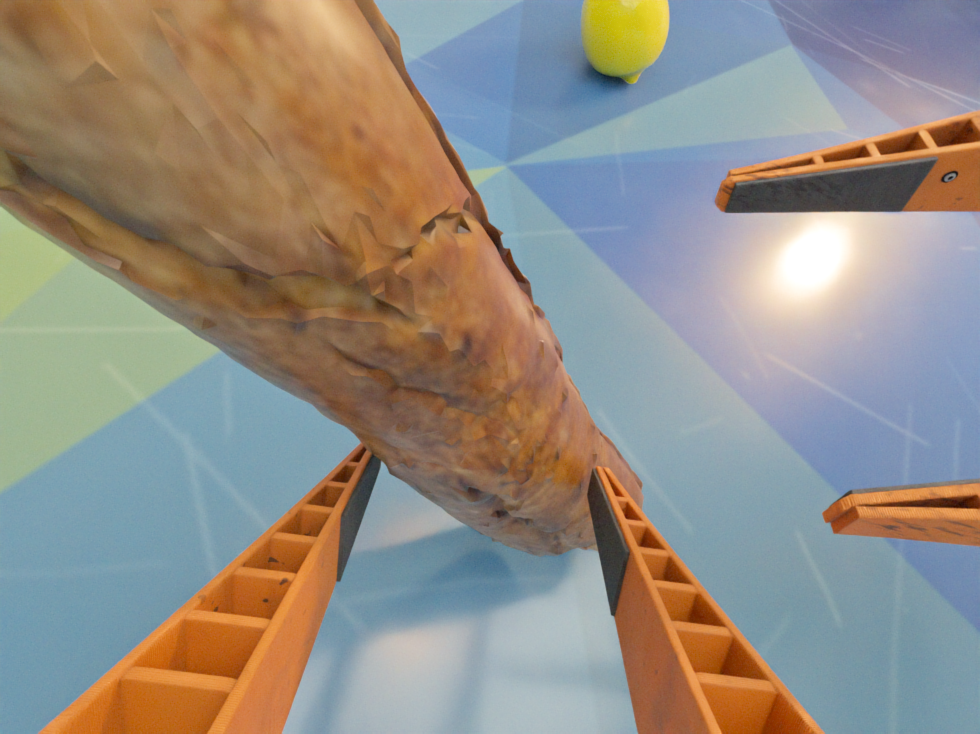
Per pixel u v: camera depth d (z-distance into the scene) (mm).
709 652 109
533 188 388
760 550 288
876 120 497
